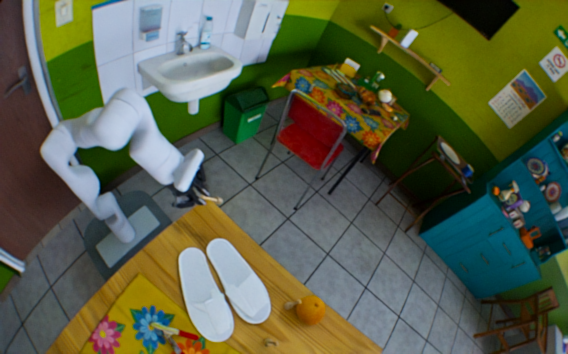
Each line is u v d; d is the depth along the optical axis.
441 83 1.472
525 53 0.850
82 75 0.477
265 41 1.296
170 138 1.372
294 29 1.384
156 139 0.311
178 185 0.366
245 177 1.665
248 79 1.559
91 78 0.534
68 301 0.775
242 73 1.443
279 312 0.623
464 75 1.308
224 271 0.602
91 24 0.323
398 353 1.535
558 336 1.401
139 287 0.482
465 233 1.825
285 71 1.843
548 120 1.049
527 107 1.121
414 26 1.241
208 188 1.497
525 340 1.720
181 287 0.538
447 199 2.151
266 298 0.617
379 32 1.289
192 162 0.380
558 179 1.233
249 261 0.653
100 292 0.423
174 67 0.828
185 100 0.862
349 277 1.658
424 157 2.030
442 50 1.268
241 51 1.222
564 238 1.345
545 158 1.236
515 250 1.568
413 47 1.383
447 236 1.969
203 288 0.555
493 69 1.121
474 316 2.100
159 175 0.362
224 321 0.535
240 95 1.417
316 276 1.553
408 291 1.836
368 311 1.596
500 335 1.723
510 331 2.360
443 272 2.150
